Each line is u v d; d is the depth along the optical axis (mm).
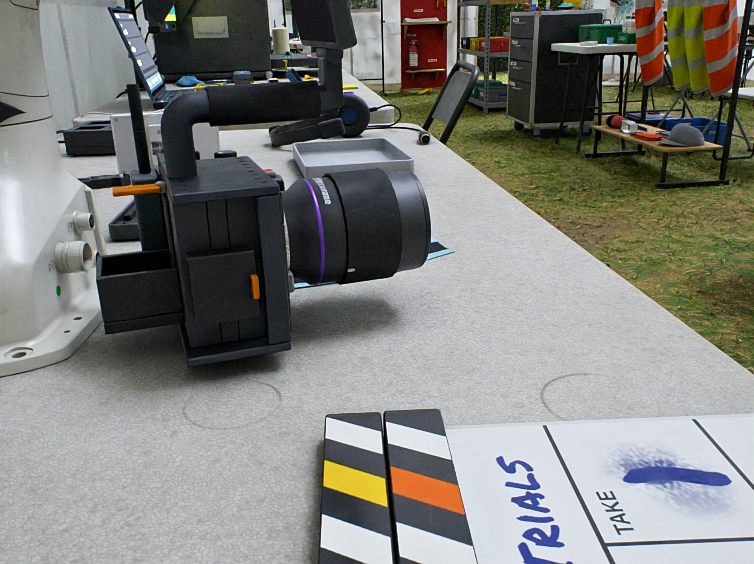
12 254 468
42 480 348
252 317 446
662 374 430
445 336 489
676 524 298
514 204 822
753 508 306
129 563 293
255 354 439
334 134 1177
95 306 532
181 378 442
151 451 368
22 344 470
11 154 504
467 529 281
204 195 398
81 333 494
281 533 306
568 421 374
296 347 479
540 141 5579
